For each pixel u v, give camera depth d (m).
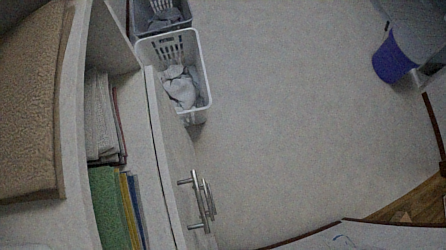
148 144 0.422
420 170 1.160
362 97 1.319
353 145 1.232
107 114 0.375
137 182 0.398
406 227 0.567
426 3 1.695
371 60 1.403
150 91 0.472
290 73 1.368
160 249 0.367
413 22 1.558
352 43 1.443
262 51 1.415
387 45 1.162
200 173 1.210
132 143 0.423
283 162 1.217
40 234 0.149
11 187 0.137
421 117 1.271
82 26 0.213
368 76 1.364
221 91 1.340
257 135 1.263
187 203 0.539
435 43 1.496
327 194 1.158
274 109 1.303
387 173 1.172
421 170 1.160
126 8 1.493
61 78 0.193
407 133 1.241
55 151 0.165
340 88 1.338
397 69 1.169
